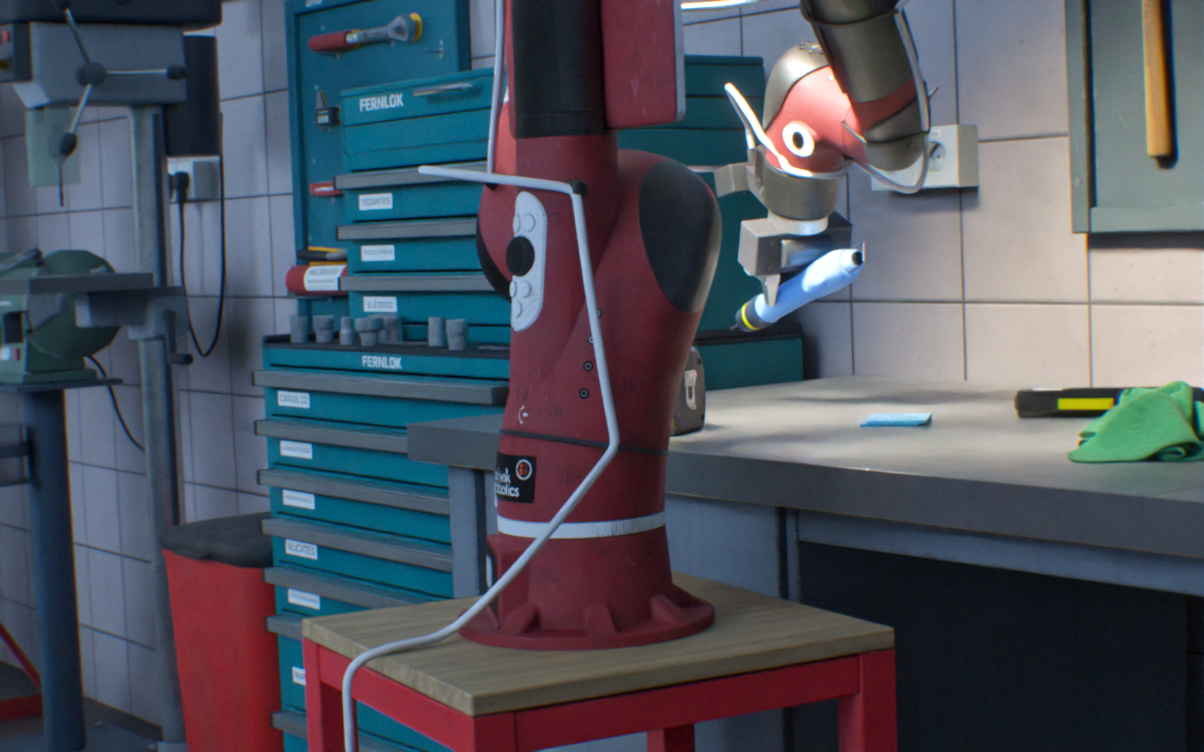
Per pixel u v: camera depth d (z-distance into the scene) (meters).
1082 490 1.485
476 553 2.202
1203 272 2.227
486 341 2.725
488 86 2.679
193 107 3.829
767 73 2.771
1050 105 2.383
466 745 1.401
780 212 2.148
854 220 2.659
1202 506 1.400
